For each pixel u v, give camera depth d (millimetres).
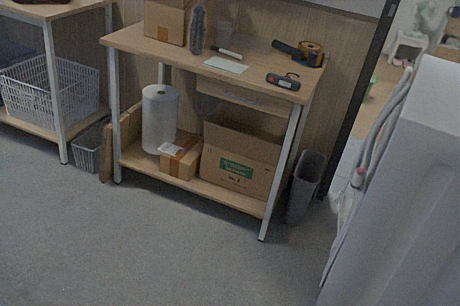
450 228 993
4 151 1957
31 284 1373
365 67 1575
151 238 1622
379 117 1217
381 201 1058
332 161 1846
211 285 1473
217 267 1546
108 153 1764
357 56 1568
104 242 1571
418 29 3988
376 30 1492
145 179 1929
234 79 1313
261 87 1290
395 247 1104
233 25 1702
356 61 1579
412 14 3942
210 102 1947
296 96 1259
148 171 1752
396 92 1266
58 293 1359
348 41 1552
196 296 1425
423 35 3899
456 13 3529
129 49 1417
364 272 1196
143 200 1804
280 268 1585
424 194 990
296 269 1593
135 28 1585
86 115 2080
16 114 1995
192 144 1803
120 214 1710
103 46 2029
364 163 1273
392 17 1495
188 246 1614
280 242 1704
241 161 1617
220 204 1854
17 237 1532
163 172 1755
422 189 987
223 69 1358
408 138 945
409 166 975
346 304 1295
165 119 1760
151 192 1856
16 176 1818
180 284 1458
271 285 1510
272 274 1555
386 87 3394
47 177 1842
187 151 1752
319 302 1356
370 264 1171
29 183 1792
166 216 1739
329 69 1637
